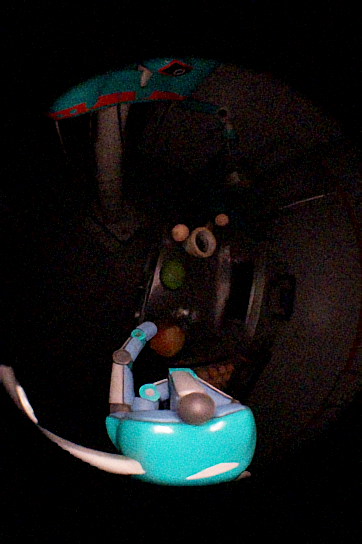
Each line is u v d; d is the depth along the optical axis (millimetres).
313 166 231
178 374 57
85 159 756
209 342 402
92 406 592
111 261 988
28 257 532
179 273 274
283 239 759
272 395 404
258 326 365
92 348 827
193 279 379
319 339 345
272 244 850
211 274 412
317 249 492
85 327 827
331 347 247
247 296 505
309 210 542
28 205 449
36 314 552
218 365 389
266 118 290
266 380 517
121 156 302
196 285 383
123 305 1020
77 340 764
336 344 224
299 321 515
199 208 403
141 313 345
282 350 538
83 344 788
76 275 827
